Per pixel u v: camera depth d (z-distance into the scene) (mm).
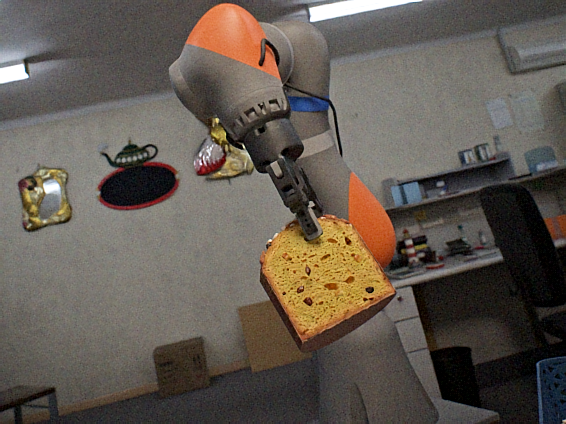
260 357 5360
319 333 715
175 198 5918
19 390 4294
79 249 5717
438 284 3657
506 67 6591
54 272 5644
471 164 6008
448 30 6313
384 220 1274
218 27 901
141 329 5579
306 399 4127
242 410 4215
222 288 5734
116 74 5244
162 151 6028
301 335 712
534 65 6478
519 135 6397
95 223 5792
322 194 1266
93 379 5435
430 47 6577
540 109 6495
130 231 5800
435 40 6558
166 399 5037
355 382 1186
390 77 6445
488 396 3389
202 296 5700
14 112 5678
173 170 5959
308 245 785
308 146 1268
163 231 5826
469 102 6447
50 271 5643
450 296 3644
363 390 1176
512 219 2572
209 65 885
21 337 5475
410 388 1193
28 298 5566
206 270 5765
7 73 4356
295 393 4335
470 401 3206
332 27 5317
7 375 5384
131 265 5719
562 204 3782
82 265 5681
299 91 1258
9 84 4871
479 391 3503
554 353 3601
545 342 2550
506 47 6589
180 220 5867
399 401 1167
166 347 5364
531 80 6576
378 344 1208
